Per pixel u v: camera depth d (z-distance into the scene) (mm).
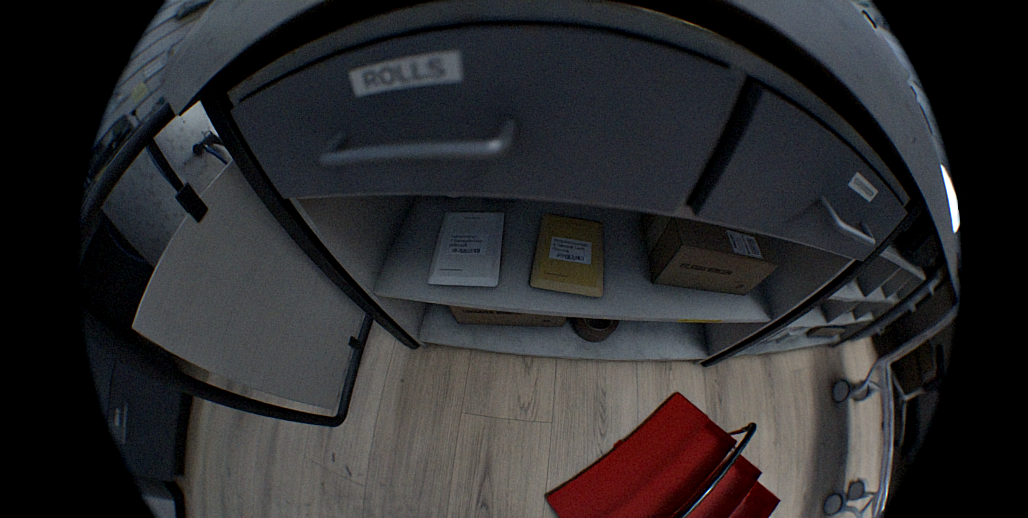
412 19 101
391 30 106
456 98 135
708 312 409
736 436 526
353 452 532
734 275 378
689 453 500
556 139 154
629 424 598
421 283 447
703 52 96
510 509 477
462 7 97
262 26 58
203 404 473
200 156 289
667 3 166
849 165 91
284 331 322
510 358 714
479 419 617
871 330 433
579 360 708
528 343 653
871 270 254
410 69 117
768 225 176
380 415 605
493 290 440
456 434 592
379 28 103
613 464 523
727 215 179
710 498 400
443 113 143
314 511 392
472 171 182
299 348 356
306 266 378
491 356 717
